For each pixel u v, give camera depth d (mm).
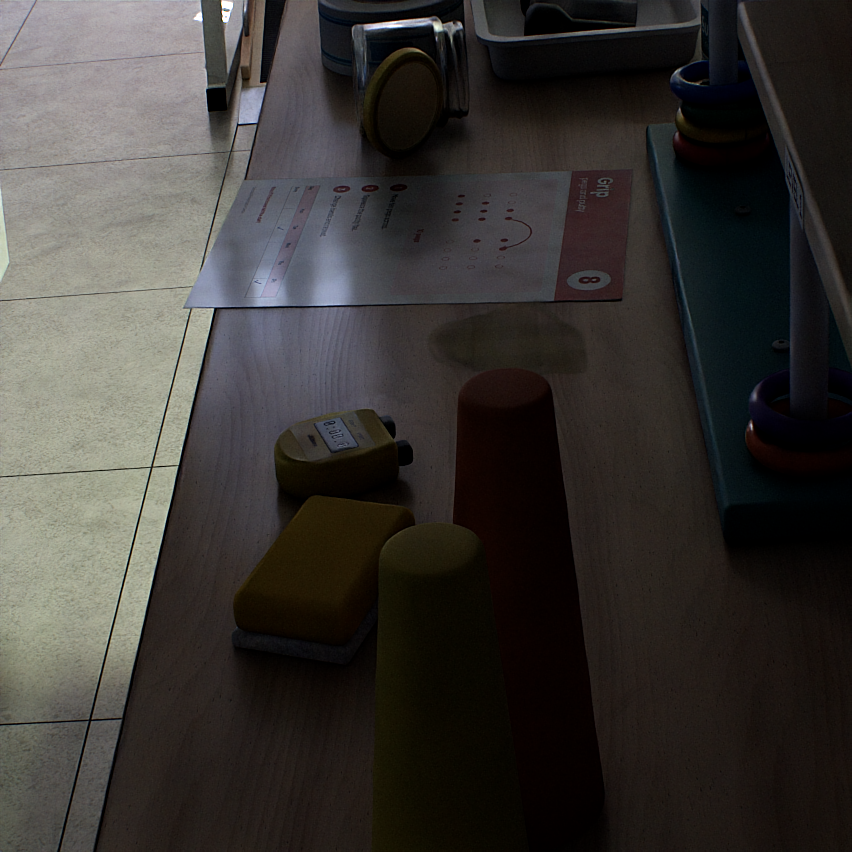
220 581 1186
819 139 877
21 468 3242
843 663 1077
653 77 1824
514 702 951
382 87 1663
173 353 3542
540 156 1687
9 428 3356
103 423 3348
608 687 1075
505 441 919
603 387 1349
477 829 837
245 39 4551
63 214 4094
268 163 1716
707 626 1115
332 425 1281
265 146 1749
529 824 965
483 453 923
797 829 969
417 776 831
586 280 1483
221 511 1251
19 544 3050
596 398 1337
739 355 1323
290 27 2010
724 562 1166
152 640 1140
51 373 3511
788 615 1118
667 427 1299
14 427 3358
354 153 1721
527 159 1684
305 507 1189
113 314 3689
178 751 1054
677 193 1547
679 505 1221
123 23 5092
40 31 5093
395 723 830
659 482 1244
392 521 1169
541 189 1628
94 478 3199
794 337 1195
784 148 887
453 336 1425
